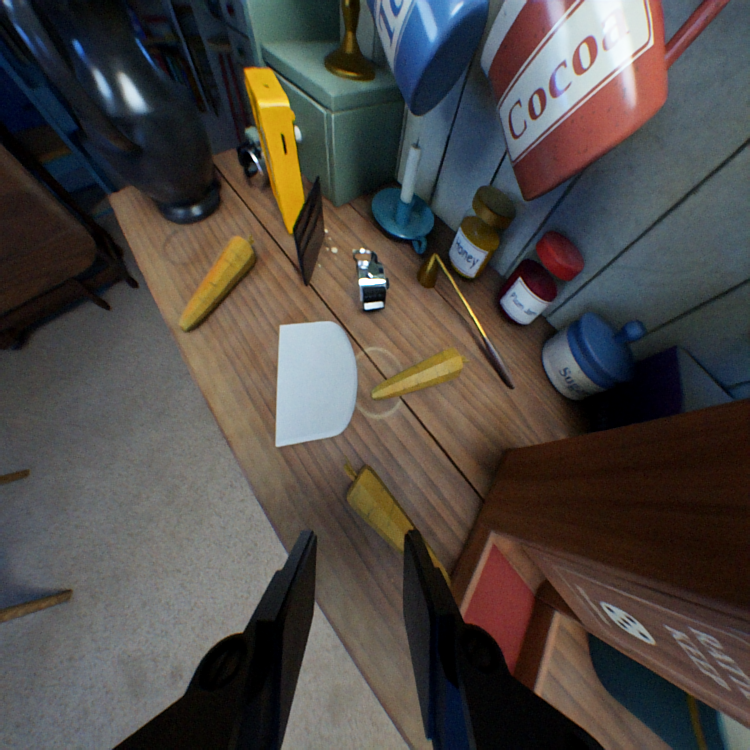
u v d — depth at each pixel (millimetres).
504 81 114
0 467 724
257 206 304
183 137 205
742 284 165
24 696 534
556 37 88
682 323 206
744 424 71
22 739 503
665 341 224
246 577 769
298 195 256
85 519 729
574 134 101
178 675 632
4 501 690
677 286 197
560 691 152
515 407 249
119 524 747
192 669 644
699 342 202
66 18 132
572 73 91
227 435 182
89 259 868
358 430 206
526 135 117
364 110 267
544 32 90
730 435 74
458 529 187
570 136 102
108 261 976
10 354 879
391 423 214
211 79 2090
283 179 234
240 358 211
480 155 276
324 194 335
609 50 82
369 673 140
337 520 174
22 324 839
